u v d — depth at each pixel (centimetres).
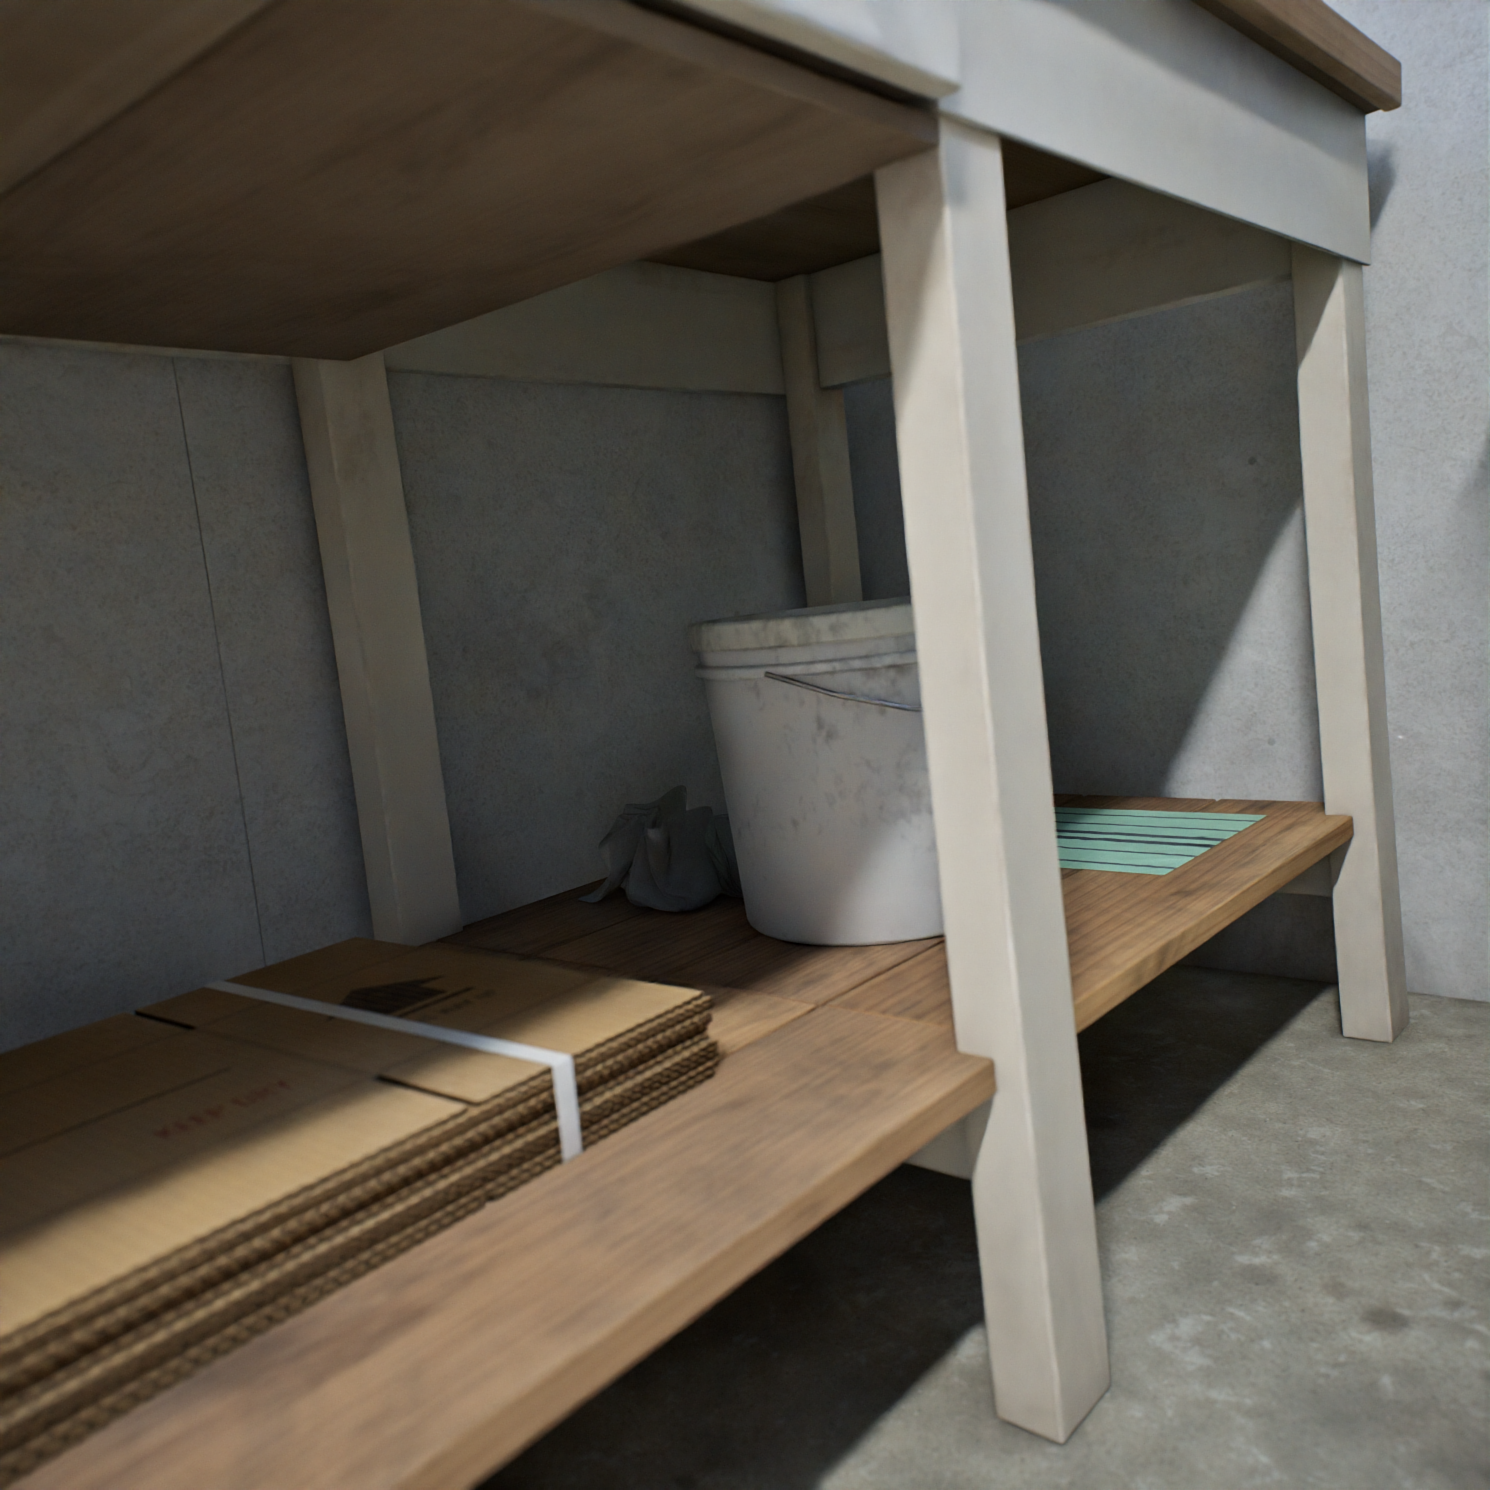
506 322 126.8
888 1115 66.9
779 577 161.4
